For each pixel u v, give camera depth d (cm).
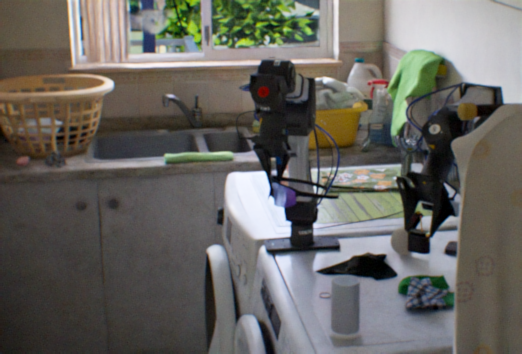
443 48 328.2
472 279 170.5
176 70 385.6
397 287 209.5
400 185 186.5
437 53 335.0
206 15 395.3
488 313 172.7
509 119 166.1
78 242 335.5
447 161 188.7
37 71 374.0
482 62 292.1
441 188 180.7
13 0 365.6
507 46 271.9
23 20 368.4
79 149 345.4
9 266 331.8
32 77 361.7
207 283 302.0
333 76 404.1
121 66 382.3
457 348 172.4
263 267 225.9
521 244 171.5
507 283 172.9
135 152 379.4
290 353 185.1
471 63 301.7
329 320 191.6
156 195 337.9
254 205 268.9
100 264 339.6
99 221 336.8
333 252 231.8
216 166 337.4
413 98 317.5
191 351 363.7
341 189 283.1
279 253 231.0
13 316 336.9
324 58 410.0
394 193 281.2
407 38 370.7
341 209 264.8
